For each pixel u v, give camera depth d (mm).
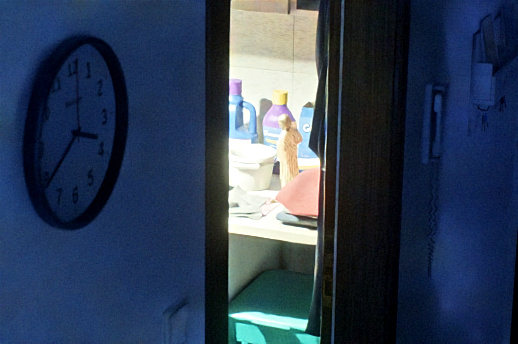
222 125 2483
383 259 3614
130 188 2210
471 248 4532
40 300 1991
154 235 2313
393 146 3539
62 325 2059
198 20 2369
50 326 2027
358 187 3586
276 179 4646
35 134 1845
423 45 3698
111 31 2088
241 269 4593
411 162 3730
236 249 4531
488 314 4913
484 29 4248
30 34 1878
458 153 4208
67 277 2056
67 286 2059
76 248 2070
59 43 1952
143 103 2216
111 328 2209
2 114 1838
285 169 4469
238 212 4310
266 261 4799
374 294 3650
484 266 4752
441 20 3836
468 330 4642
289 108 4780
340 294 3686
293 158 4462
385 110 3504
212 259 2529
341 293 3684
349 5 3466
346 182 3595
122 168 2176
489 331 4965
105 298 2177
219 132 2480
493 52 4324
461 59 4099
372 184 3570
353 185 3590
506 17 4503
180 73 2329
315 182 4359
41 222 1966
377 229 3598
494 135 4644
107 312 2189
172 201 2362
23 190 1911
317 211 4191
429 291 4085
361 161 3564
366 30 3467
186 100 2364
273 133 4654
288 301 4493
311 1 4476
